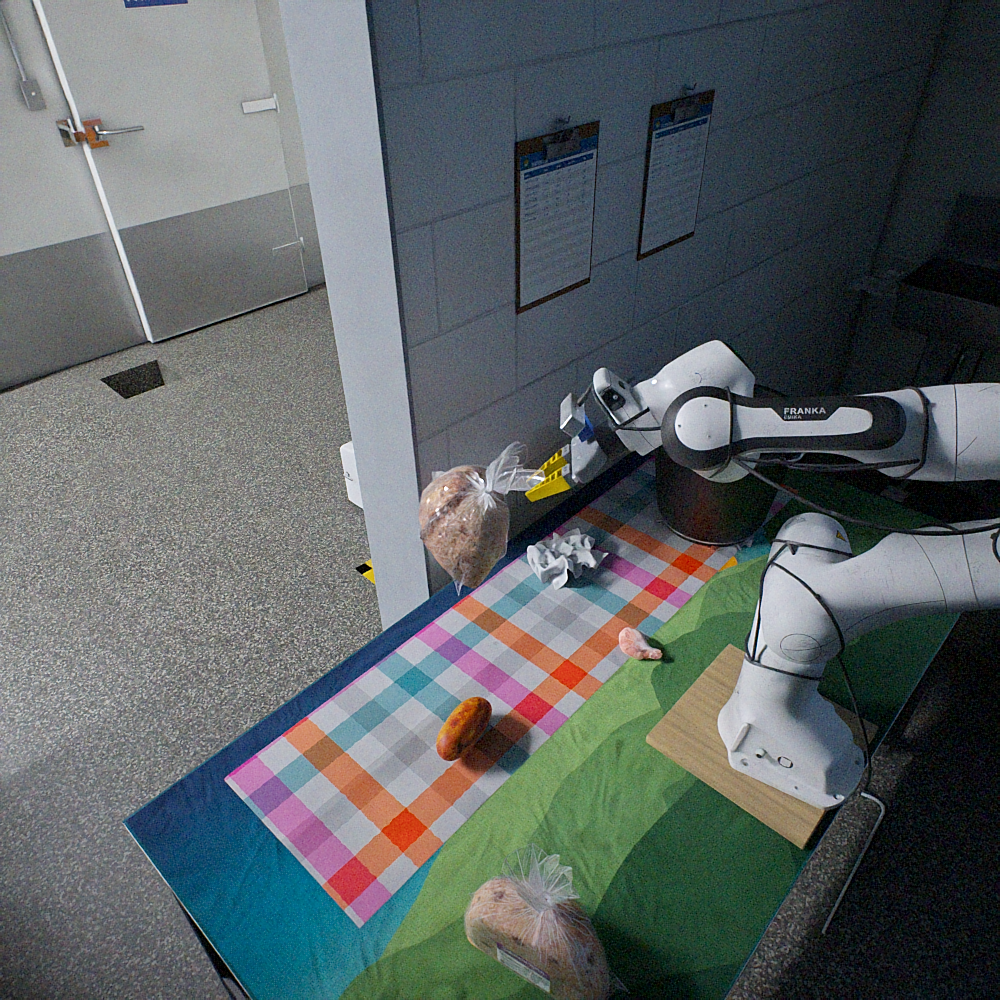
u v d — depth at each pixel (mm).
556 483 1064
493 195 1359
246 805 1200
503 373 1586
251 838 1157
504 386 1606
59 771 2090
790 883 1089
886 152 2510
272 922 1061
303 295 4717
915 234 2714
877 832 1198
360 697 1360
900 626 1471
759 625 1098
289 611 2550
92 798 2023
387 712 1333
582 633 1470
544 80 1332
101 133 3561
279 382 3828
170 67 3685
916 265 2554
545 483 1077
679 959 1013
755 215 2067
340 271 1377
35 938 1752
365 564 2728
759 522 1641
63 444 3404
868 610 965
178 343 4204
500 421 1647
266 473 3195
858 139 2321
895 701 1333
